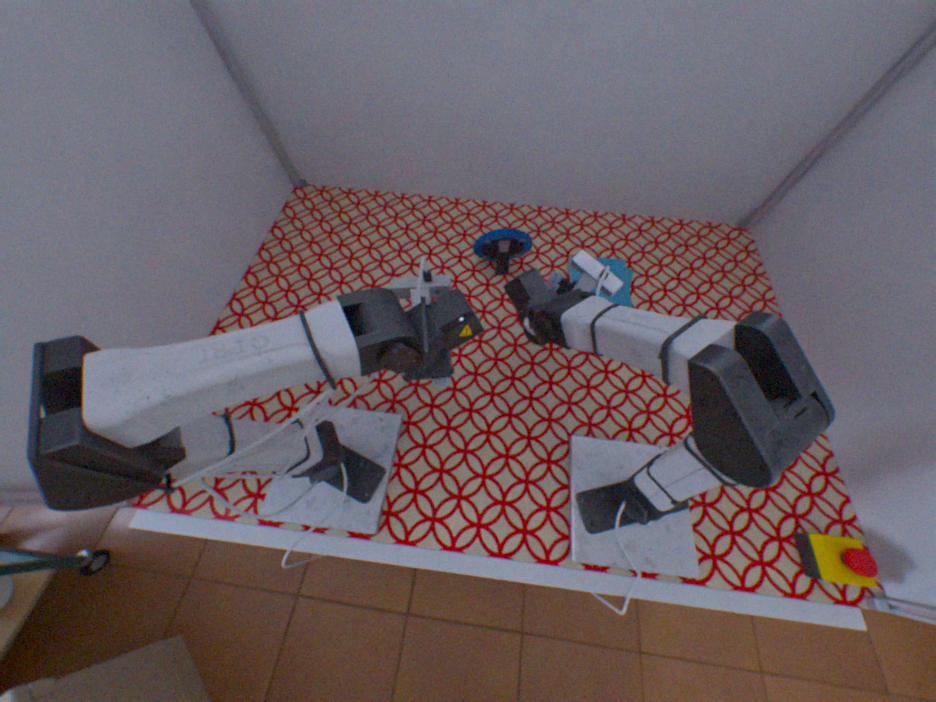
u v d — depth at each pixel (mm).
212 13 661
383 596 1127
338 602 1120
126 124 554
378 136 849
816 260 738
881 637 1097
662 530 575
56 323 493
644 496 469
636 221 956
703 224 954
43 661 1037
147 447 273
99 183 526
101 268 541
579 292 458
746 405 246
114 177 545
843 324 665
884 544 560
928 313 536
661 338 306
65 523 1213
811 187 770
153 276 624
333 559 1174
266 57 719
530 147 828
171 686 939
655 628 1099
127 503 586
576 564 564
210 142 710
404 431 664
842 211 692
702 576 559
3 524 1209
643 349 330
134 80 558
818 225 742
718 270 874
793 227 806
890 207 606
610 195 922
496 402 696
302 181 988
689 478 372
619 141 790
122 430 228
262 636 1074
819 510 609
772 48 610
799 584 556
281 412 679
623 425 677
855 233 662
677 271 871
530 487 619
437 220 945
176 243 661
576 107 735
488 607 1118
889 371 580
